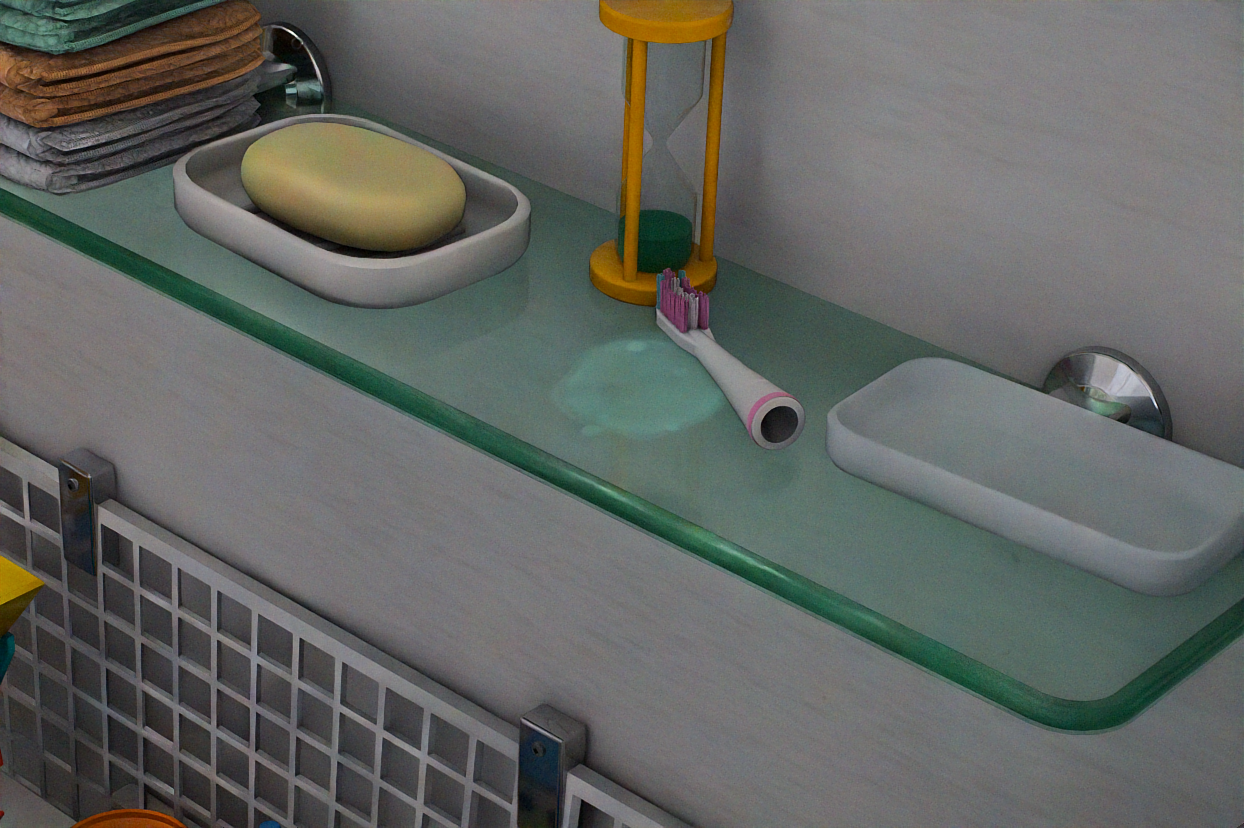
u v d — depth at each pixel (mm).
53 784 1279
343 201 841
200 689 1170
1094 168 775
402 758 1090
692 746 972
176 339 1095
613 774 1006
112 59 880
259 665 1113
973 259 814
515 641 1018
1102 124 768
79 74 873
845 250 846
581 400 787
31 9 864
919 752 899
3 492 1221
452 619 1039
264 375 1065
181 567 1127
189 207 865
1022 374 817
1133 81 756
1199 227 758
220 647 1129
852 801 927
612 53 884
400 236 841
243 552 1115
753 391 768
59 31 865
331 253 825
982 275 814
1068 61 768
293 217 854
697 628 949
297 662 1093
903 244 830
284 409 1064
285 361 1053
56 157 886
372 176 849
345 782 1122
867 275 844
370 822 1093
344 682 1080
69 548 1173
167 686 1186
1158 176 762
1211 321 766
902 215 827
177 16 898
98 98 883
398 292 826
